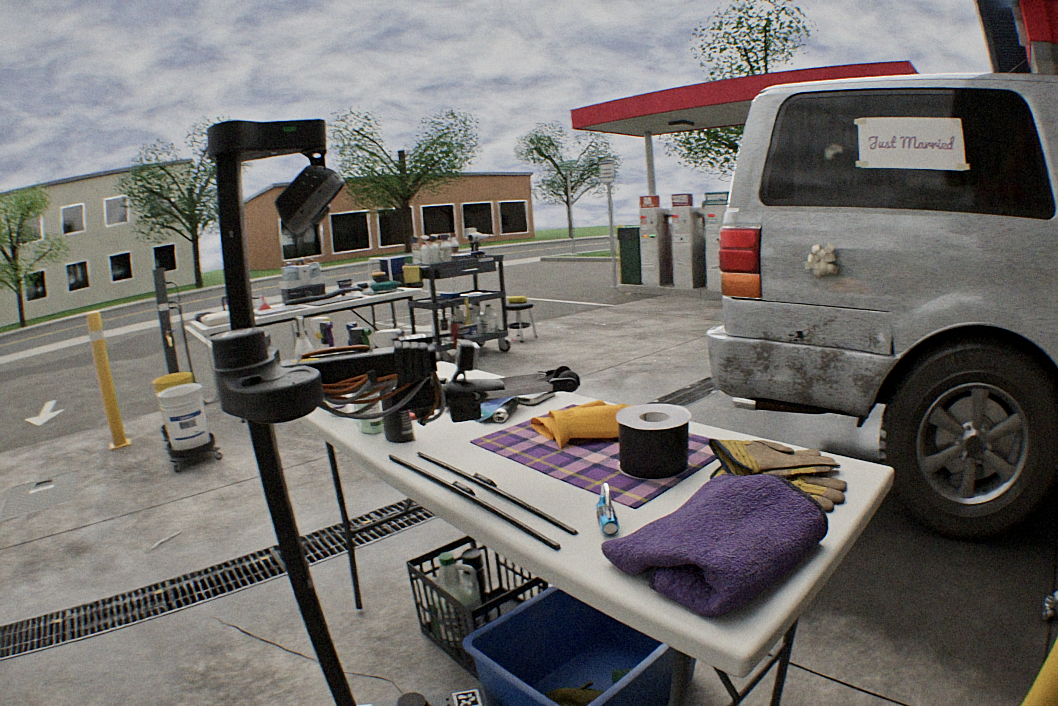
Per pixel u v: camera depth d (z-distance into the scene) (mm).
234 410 699
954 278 1548
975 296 1496
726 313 2249
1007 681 965
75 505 2380
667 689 1246
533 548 805
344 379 828
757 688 1265
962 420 1677
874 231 1739
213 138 720
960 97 1449
